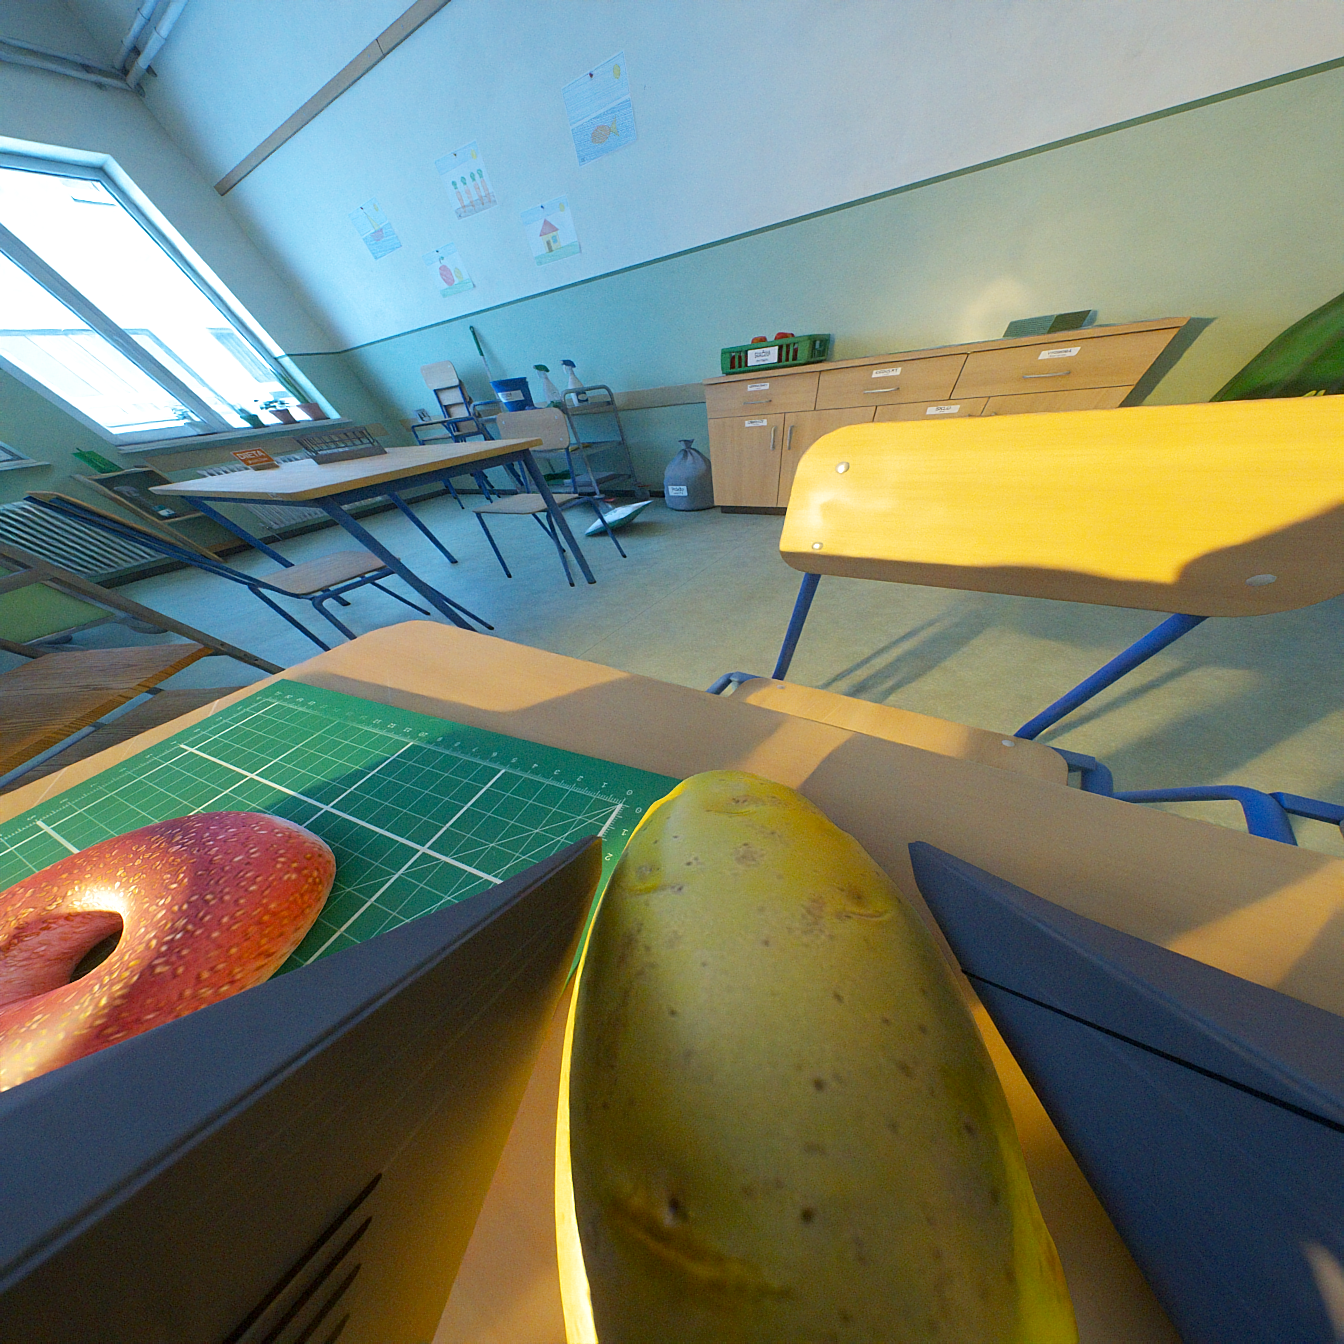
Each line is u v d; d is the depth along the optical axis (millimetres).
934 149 1218
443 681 193
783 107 1260
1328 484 208
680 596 1579
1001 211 1267
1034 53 1037
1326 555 226
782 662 514
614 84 1353
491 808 127
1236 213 1117
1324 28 891
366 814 131
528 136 1546
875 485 310
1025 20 1007
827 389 1594
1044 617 1195
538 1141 71
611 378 2270
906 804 115
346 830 127
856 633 1237
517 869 110
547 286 1984
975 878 54
